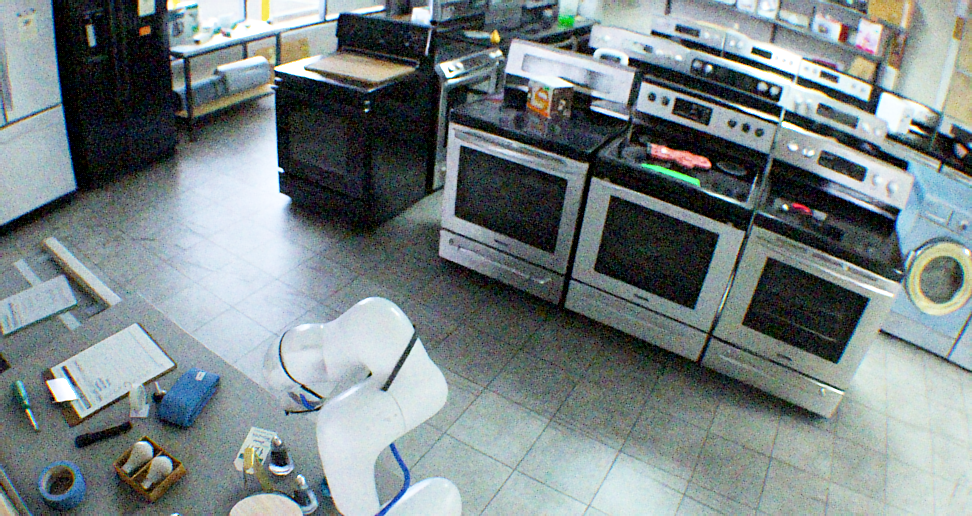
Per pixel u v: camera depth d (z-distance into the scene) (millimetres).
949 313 2841
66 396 1150
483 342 2924
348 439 634
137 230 3472
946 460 2271
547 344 2950
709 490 2211
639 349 2967
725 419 2566
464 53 4060
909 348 3092
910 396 2706
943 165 3849
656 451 2392
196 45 4422
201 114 4735
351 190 3523
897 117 4061
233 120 5157
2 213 3148
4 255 3066
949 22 4251
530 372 2769
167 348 1365
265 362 862
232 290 3070
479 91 4397
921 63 4628
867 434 2468
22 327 1439
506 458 2324
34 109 3134
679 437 2465
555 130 2880
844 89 4657
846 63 5137
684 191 2503
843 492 2165
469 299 3210
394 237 3672
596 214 2799
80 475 971
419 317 3043
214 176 4180
